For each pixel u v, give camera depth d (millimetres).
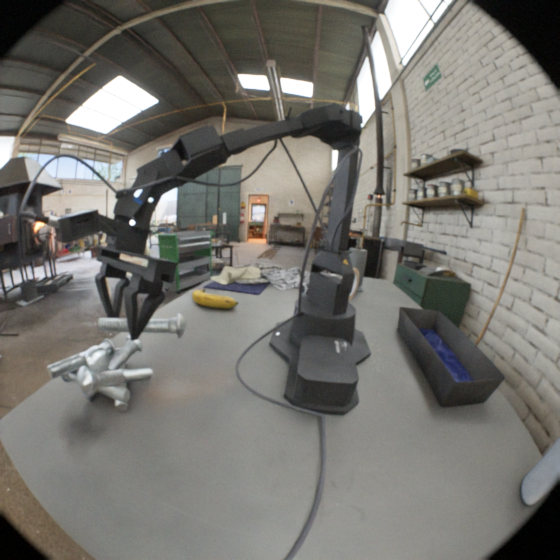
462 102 698
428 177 1468
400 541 63
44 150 4217
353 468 165
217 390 286
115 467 134
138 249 237
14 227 1496
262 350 397
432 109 1103
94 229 168
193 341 409
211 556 69
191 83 4726
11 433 82
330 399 249
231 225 8841
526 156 353
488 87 366
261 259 5256
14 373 707
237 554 75
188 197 8711
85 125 4558
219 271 3886
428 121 1233
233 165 8013
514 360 539
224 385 298
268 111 6458
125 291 209
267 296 688
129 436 180
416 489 117
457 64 497
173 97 5332
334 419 239
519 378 467
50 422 144
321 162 7649
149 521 89
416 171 1426
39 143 3604
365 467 163
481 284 905
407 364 343
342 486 145
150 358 337
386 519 95
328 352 303
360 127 271
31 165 1579
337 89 3998
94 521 60
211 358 361
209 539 87
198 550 73
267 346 411
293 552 76
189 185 8541
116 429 183
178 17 1568
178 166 227
